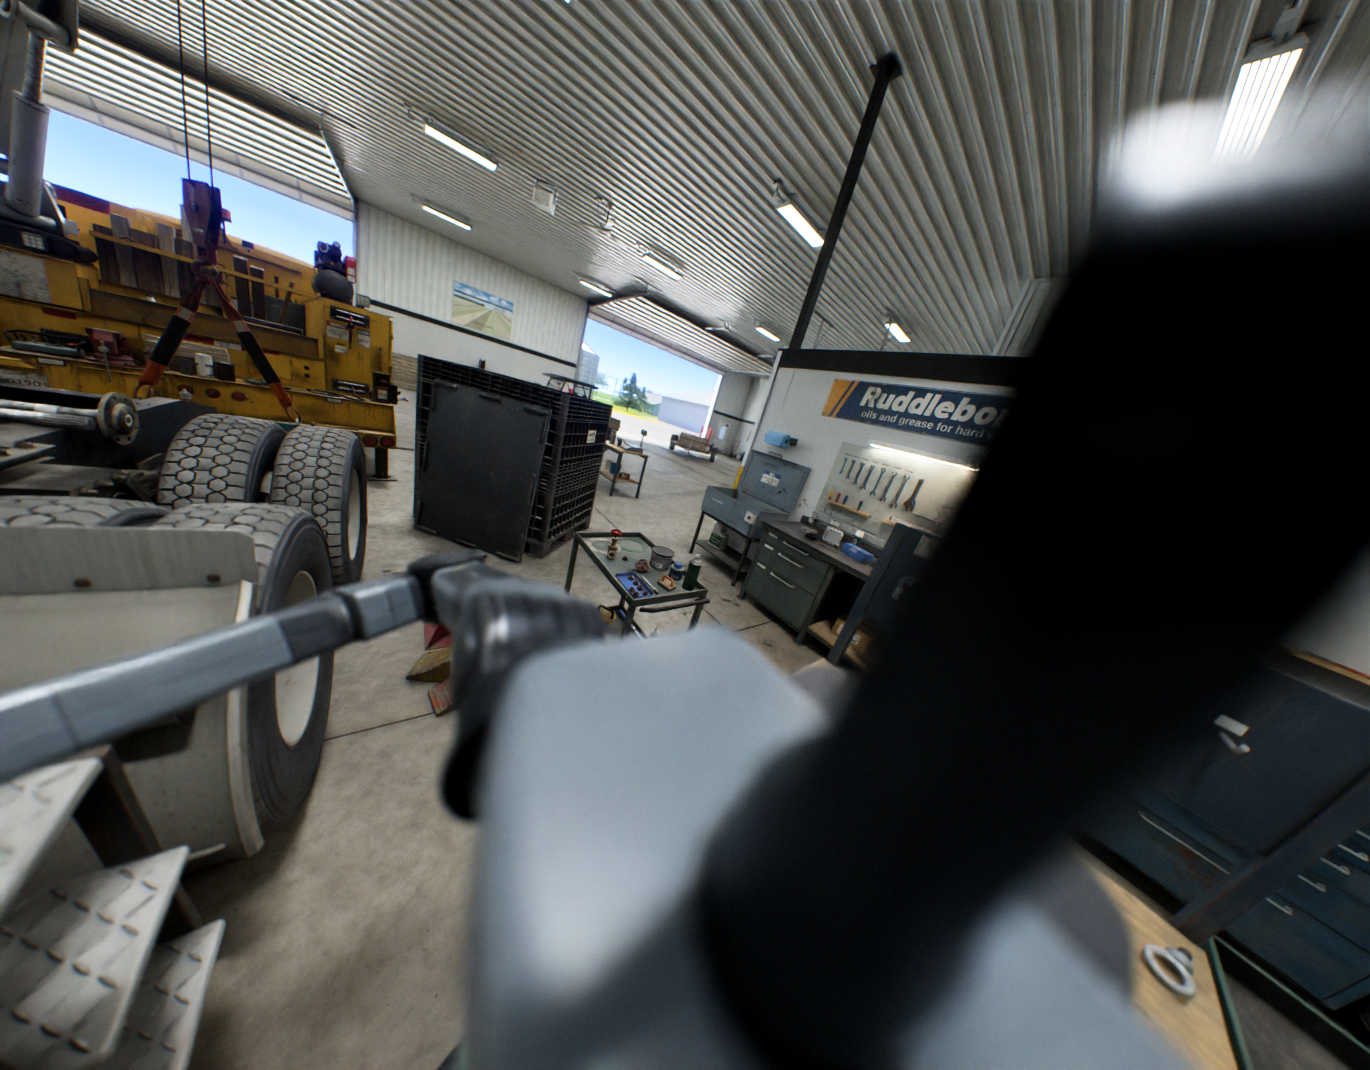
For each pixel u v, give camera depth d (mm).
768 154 4643
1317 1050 530
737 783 133
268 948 810
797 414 3844
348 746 1322
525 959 76
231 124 6628
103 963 381
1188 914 640
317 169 7913
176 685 277
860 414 3283
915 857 50
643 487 7239
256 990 744
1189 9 2049
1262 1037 538
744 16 3048
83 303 2215
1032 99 2970
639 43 3580
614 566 1768
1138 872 1565
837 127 3904
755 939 73
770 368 17127
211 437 1436
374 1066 701
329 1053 698
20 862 308
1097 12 2252
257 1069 648
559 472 3014
